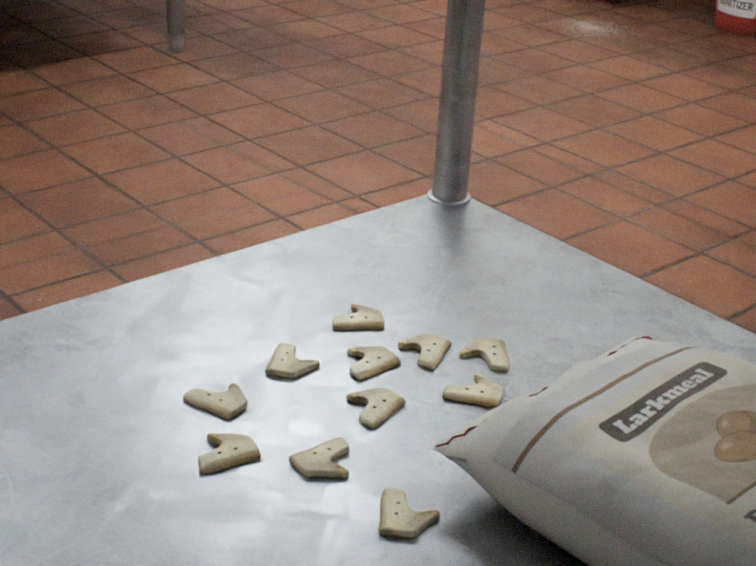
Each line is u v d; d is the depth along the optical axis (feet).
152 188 6.570
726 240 6.387
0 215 6.148
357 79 8.523
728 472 2.596
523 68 9.003
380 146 7.345
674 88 8.788
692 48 9.823
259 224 6.226
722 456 2.653
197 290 3.811
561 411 2.798
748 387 2.933
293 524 2.797
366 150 7.271
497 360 3.487
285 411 3.222
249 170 6.880
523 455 2.735
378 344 3.572
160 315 3.652
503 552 2.749
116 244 5.920
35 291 5.437
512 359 3.537
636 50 9.654
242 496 2.881
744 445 2.706
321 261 4.047
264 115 7.733
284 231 6.167
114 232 6.042
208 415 3.183
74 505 2.808
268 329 3.614
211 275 3.909
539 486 2.679
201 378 3.345
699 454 2.664
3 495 2.823
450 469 3.029
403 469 3.018
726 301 5.743
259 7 10.180
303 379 3.372
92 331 3.541
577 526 2.611
